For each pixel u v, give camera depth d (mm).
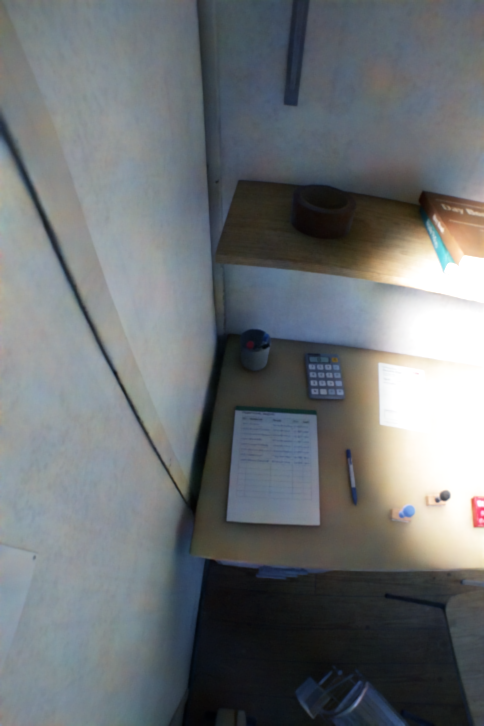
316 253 500
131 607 426
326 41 418
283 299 908
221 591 1298
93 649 303
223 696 1078
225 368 970
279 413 891
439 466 833
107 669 339
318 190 531
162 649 622
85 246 233
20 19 143
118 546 377
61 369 238
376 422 896
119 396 357
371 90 463
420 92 455
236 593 1296
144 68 273
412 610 1256
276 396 928
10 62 134
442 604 916
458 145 510
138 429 428
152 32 277
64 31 171
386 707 887
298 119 518
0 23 127
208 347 902
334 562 709
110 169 255
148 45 273
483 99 450
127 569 410
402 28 399
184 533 806
